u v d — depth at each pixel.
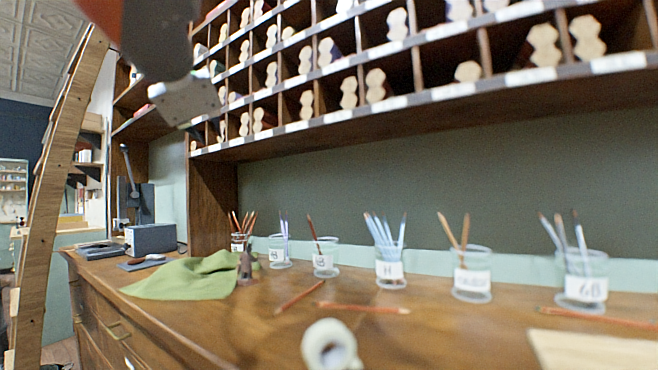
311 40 0.469
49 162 0.611
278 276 0.552
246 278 0.501
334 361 0.231
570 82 0.263
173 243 0.865
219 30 0.685
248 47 0.562
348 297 0.421
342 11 0.419
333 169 0.651
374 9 0.388
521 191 0.430
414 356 0.251
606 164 0.359
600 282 0.287
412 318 0.335
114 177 1.146
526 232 0.425
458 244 0.489
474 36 0.322
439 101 0.337
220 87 0.650
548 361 0.199
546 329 0.273
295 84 0.471
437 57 0.380
